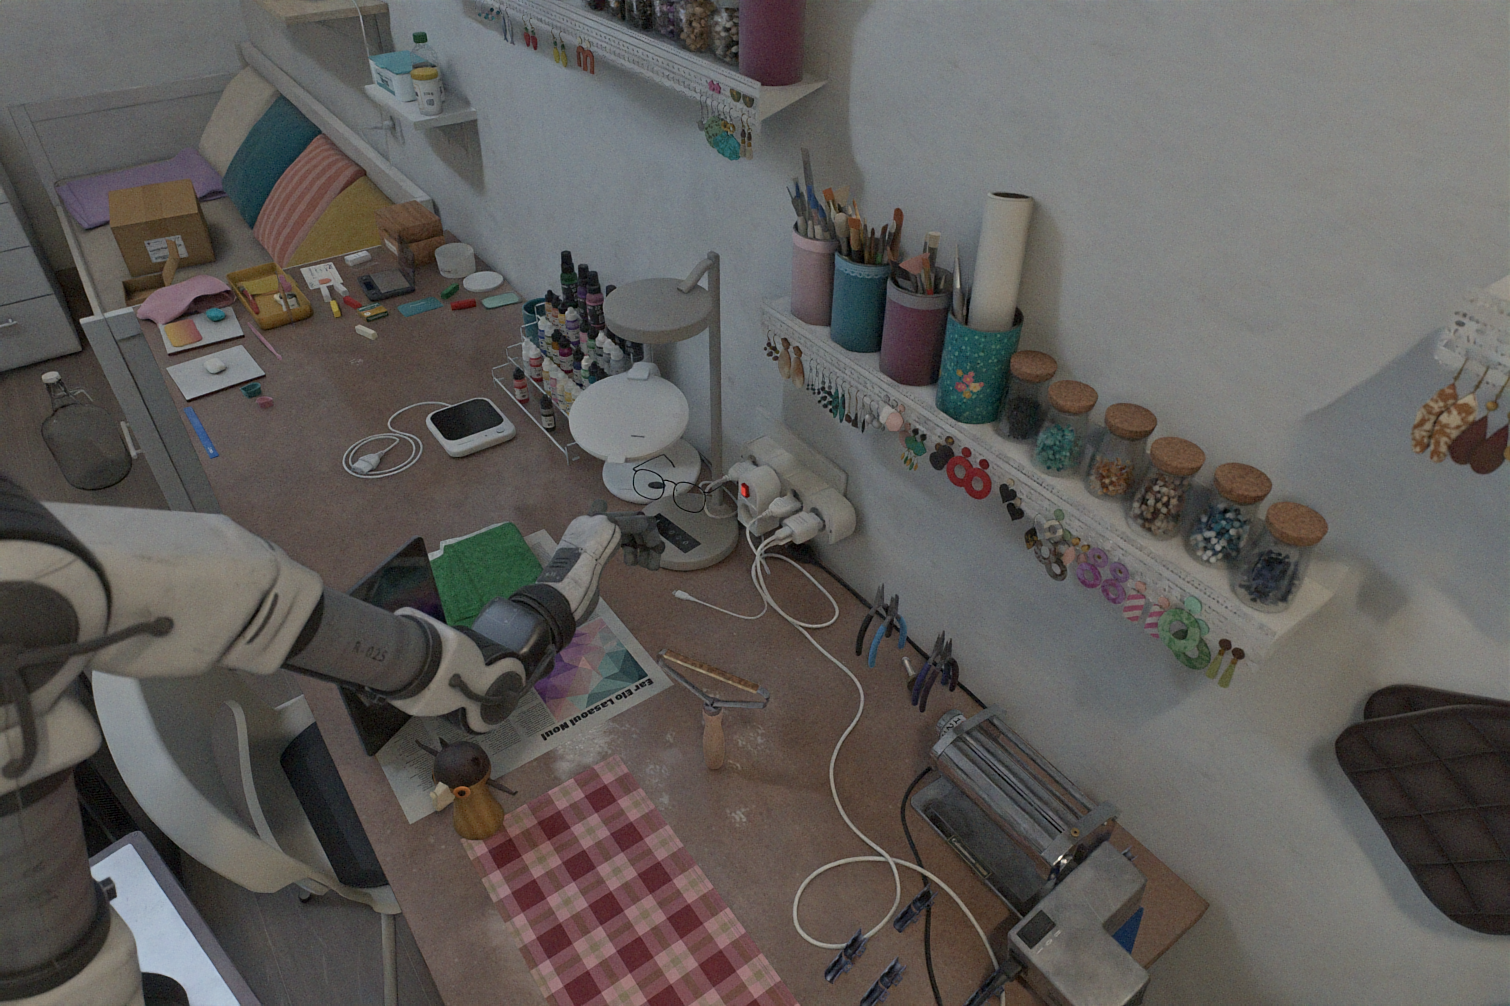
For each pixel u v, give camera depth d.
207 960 0.887
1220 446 0.862
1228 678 0.820
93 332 2.170
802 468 1.451
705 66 1.124
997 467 0.968
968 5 0.908
